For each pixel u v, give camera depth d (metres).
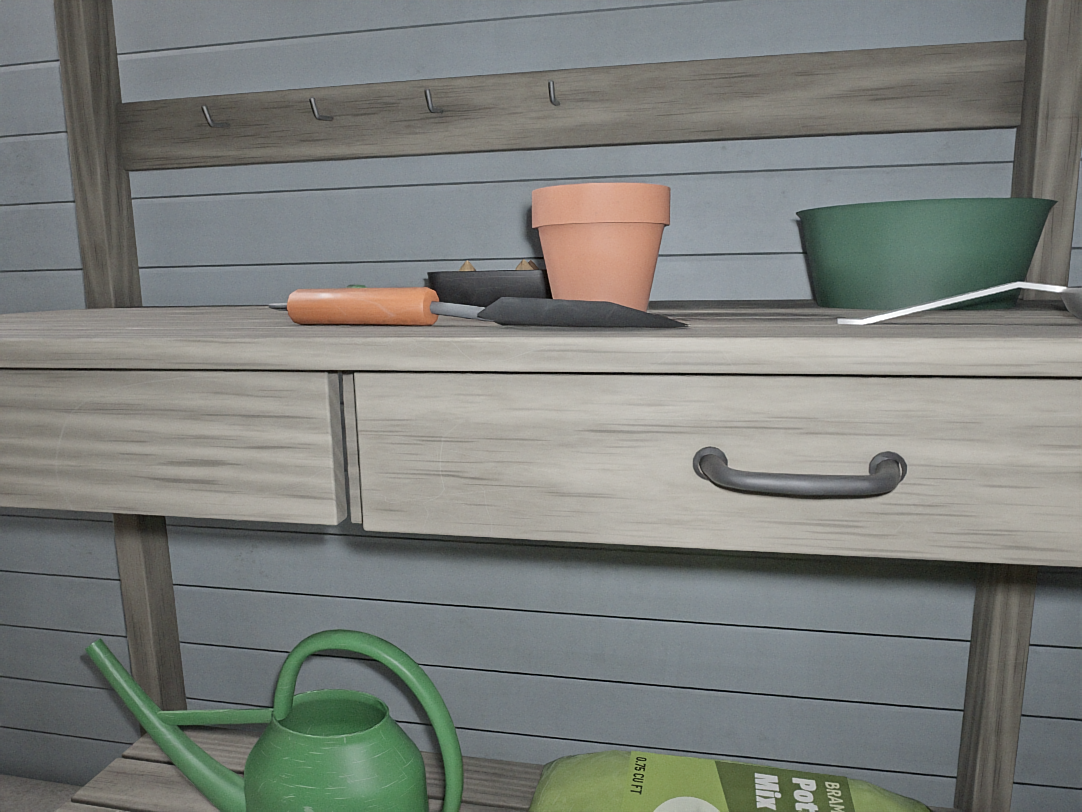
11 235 1.180
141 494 0.539
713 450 0.450
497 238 1.029
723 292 0.984
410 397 0.485
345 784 0.783
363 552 1.155
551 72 0.918
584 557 1.086
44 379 0.538
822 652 1.042
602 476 0.470
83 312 0.919
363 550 1.155
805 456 0.443
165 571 1.156
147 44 1.079
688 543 0.466
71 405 0.538
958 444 0.425
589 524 0.477
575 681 1.124
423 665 1.170
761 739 1.082
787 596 1.038
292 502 0.516
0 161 1.160
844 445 0.438
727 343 0.412
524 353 0.435
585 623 1.104
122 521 1.101
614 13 0.950
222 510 0.528
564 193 0.561
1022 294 0.820
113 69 1.029
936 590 0.997
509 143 0.943
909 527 0.439
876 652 1.028
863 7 0.894
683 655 1.083
